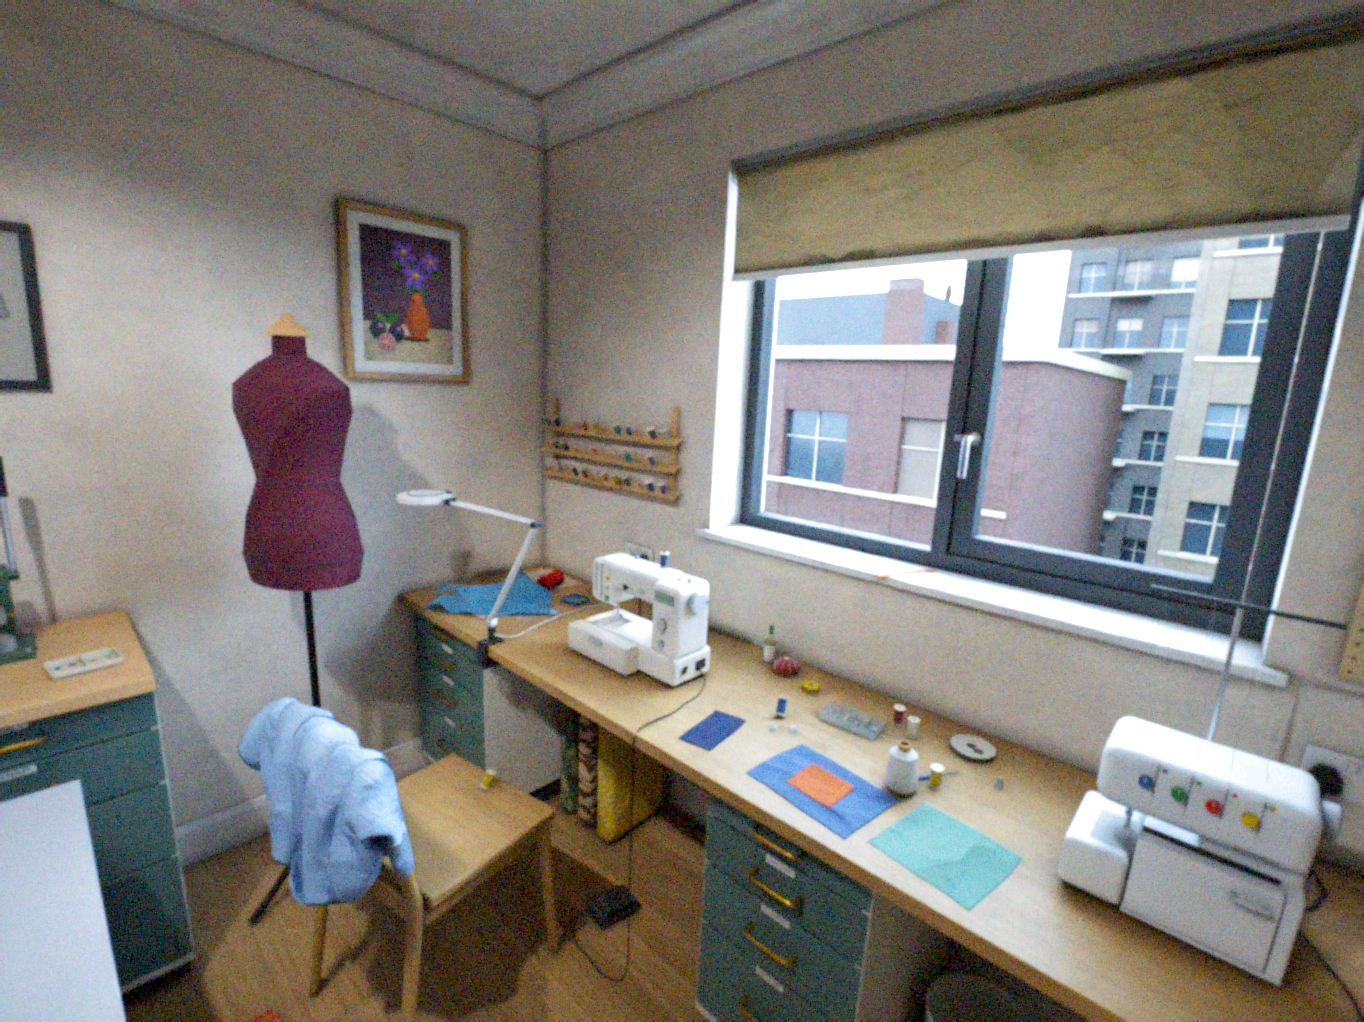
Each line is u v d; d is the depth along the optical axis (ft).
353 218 6.606
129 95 5.226
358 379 6.976
